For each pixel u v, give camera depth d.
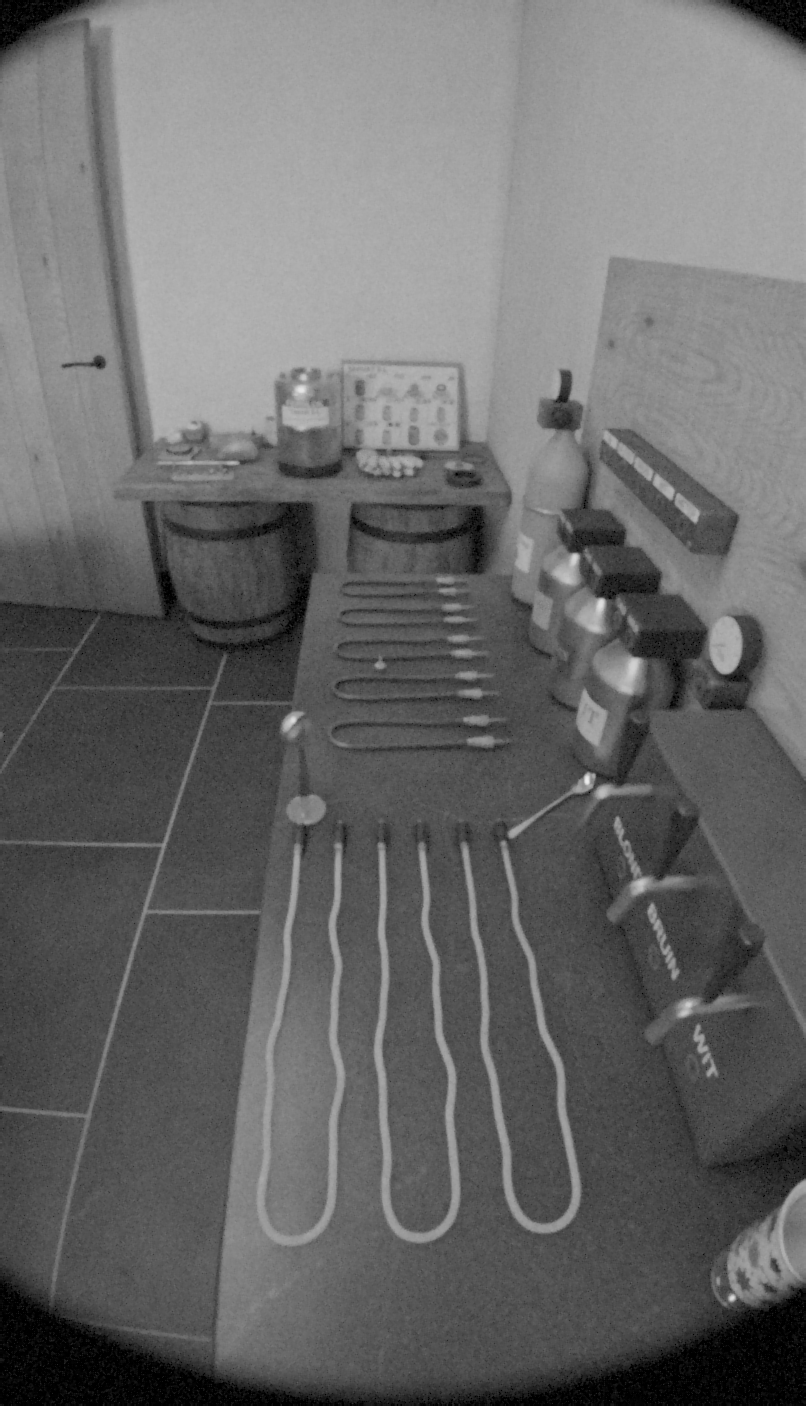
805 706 0.582
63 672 2.376
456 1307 0.409
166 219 2.047
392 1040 0.583
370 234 2.118
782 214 0.665
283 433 2.043
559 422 1.079
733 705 0.683
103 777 1.937
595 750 0.870
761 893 0.471
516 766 0.897
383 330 2.305
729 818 0.535
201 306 2.220
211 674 2.399
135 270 2.133
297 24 1.731
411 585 1.335
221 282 2.179
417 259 2.172
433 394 2.345
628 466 0.887
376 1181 0.484
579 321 1.402
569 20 1.318
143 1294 0.913
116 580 2.632
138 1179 1.077
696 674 0.704
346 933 0.675
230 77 1.811
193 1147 1.134
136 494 2.018
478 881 0.736
